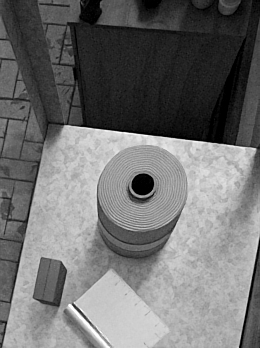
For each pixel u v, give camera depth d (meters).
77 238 0.751
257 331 0.885
